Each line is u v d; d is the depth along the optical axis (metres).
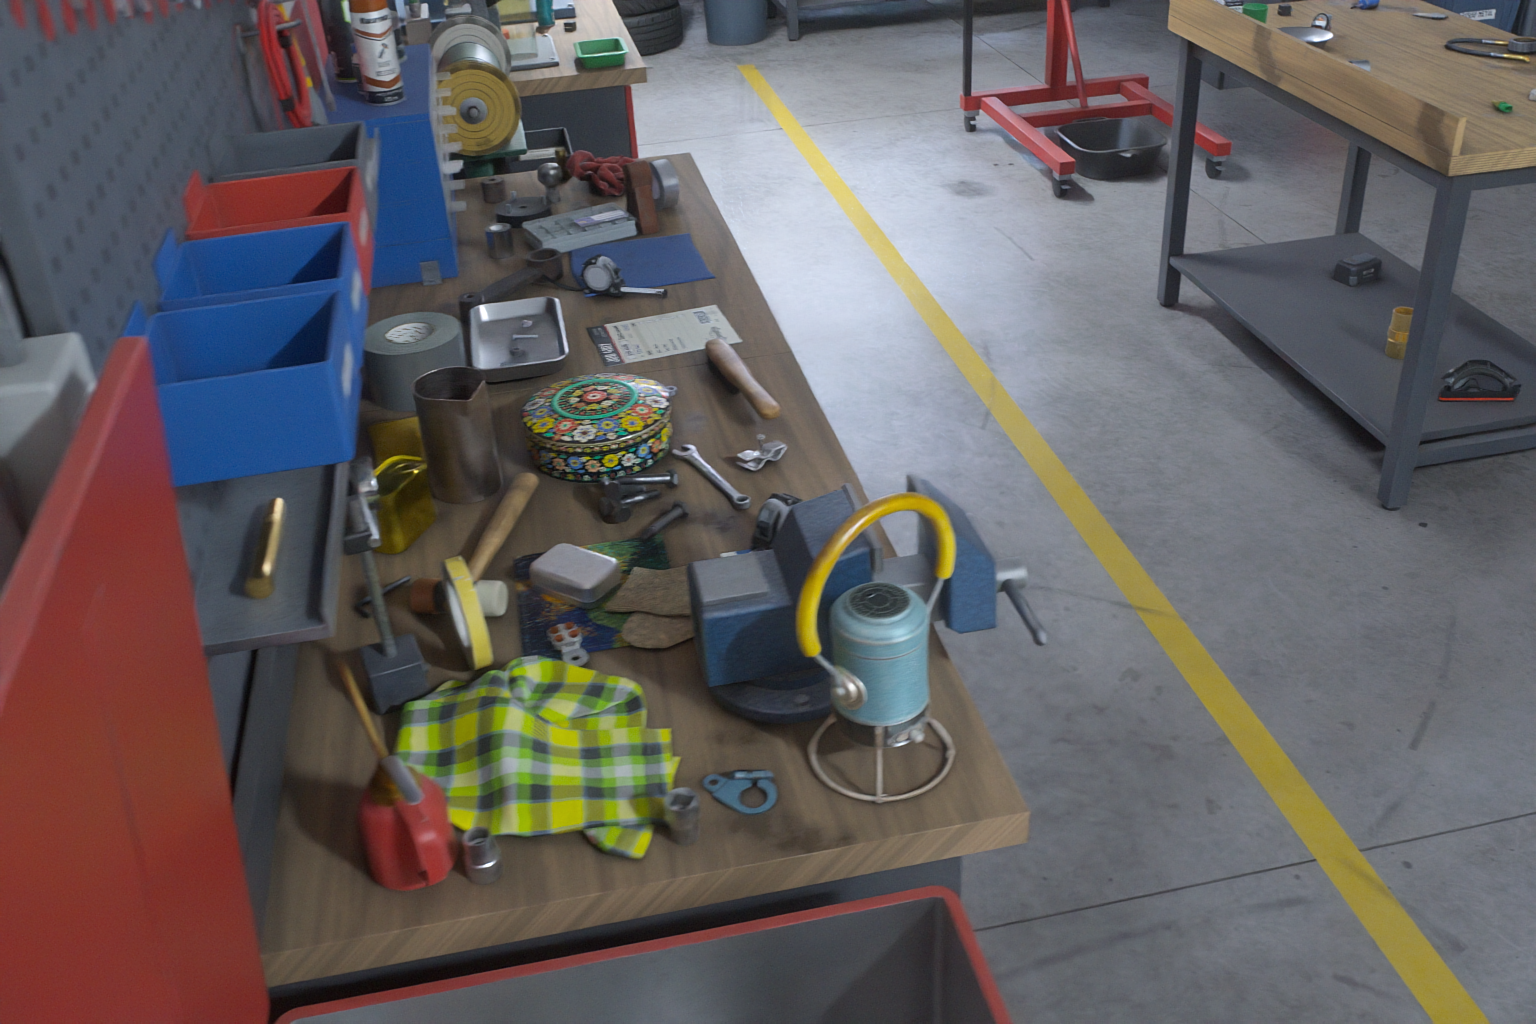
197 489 1.213
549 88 3.549
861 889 1.314
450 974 1.265
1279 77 3.400
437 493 1.813
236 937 1.003
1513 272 4.398
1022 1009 2.183
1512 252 4.530
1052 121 5.539
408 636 1.484
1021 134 5.369
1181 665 2.865
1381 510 3.303
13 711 0.558
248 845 1.214
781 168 5.600
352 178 1.445
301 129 1.569
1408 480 3.254
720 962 1.177
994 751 1.362
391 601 1.632
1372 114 3.056
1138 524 3.311
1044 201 5.133
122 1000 0.691
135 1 1.085
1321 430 3.633
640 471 1.846
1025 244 4.797
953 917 1.166
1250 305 3.894
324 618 1.109
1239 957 2.242
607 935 1.279
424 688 1.462
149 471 0.820
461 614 1.536
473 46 3.151
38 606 0.600
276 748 1.379
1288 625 2.956
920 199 5.219
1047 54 5.763
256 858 1.234
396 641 1.478
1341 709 2.725
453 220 2.583
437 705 1.413
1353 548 3.179
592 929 1.271
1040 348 4.121
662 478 1.797
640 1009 1.187
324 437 1.075
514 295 2.370
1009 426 3.739
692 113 6.303
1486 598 2.995
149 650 0.795
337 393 1.062
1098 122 5.516
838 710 1.318
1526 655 2.828
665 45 7.231
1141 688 2.813
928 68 6.718
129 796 0.725
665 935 1.294
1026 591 3.111
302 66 1.836
